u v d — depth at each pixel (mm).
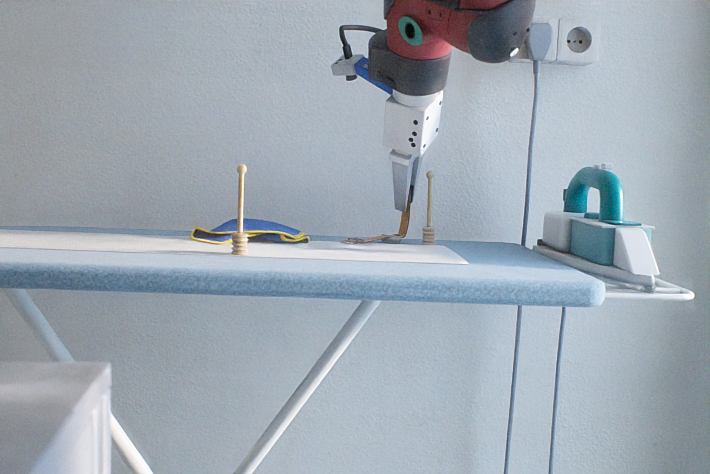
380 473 1164
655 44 1091
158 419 1139
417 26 772
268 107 1083
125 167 1087
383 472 1164
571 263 925
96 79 1069
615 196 891
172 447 1146
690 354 1156
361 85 1084
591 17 1082
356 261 823
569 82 1094
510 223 1119
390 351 1138
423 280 736
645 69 1095
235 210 1101
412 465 1164
